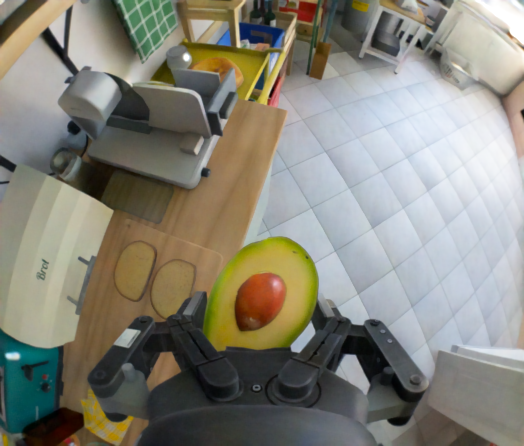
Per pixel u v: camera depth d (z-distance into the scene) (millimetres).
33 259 310
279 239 163
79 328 417
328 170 1516
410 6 1203
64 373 380
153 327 113
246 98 752
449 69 1809
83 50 447
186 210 498
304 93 1696
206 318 147
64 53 375
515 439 301
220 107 475
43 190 332
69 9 250
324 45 1576
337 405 63
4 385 203
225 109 469
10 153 354
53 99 429
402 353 85
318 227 1413
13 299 276
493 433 444
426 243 1388
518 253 1354
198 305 140
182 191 509
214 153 535
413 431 1006
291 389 66
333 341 94
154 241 460
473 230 1413
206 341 95
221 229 487
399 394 66
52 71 385
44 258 325
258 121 560
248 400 68
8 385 208
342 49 1887
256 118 562
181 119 443
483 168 1574
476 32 1360
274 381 77
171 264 439
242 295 140
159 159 493
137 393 69
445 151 1597
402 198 1472
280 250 159
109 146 505
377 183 1498
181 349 94
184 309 140
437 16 1515
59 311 349
